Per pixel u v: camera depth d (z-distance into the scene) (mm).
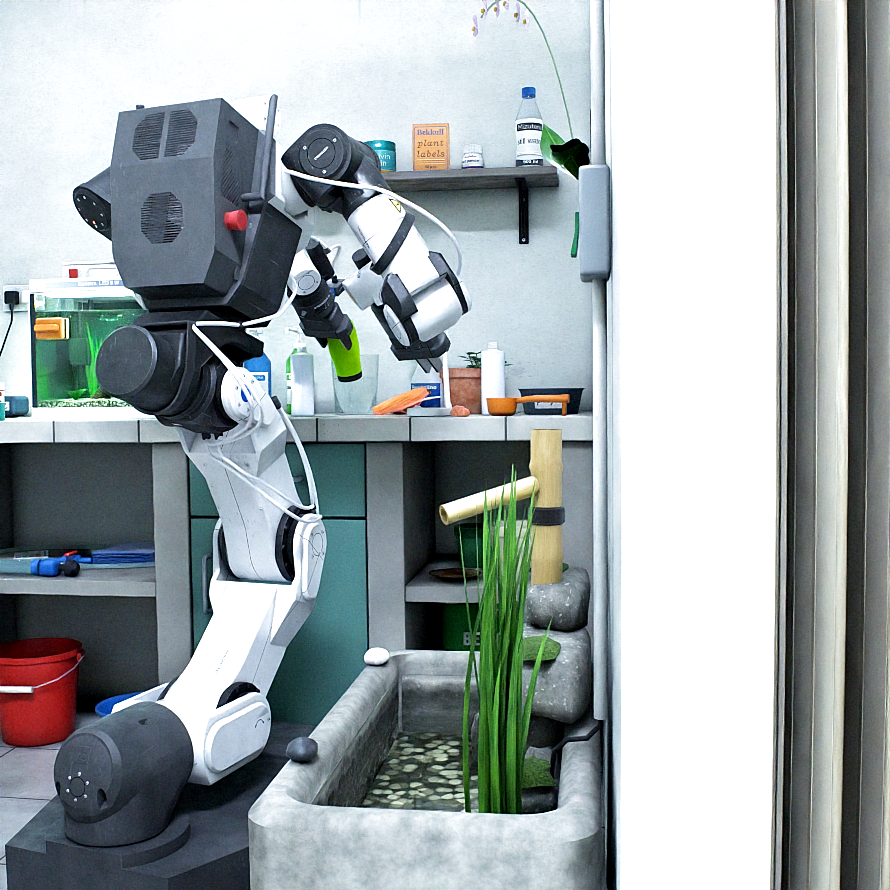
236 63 2767
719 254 835
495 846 1018
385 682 1596
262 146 1747
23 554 2766
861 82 843
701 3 827
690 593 852
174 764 1590
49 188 2856
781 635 897
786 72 873
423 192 2717
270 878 1054
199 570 2354
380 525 2286
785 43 871
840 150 787
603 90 1196
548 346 2694
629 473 854
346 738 1341
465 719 1092
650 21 833
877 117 812
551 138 2020
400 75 2710
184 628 2359
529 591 1436
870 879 837
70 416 2552
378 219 1713
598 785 1149
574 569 1539
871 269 831
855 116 858
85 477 2883
